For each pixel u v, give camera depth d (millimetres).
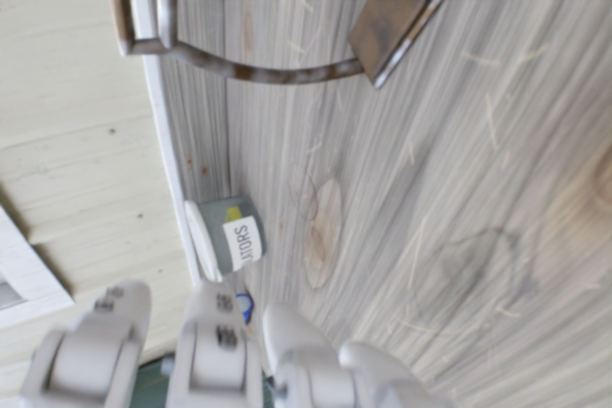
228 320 66
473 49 165
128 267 798
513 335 189
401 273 271
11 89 416
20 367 829
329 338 455
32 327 754
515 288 181
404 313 283
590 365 149
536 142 150
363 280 329
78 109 490
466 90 175
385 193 260
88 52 448
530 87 145
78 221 617
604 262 135
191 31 454
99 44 449
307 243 428
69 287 734
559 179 145
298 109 347
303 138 356
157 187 683
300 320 80
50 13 388
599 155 128
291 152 393
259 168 512
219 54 499
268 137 443
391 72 215
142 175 640
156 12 412
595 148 128
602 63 117
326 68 219
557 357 166
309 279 458
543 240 160
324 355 68
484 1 151
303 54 308
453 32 171
